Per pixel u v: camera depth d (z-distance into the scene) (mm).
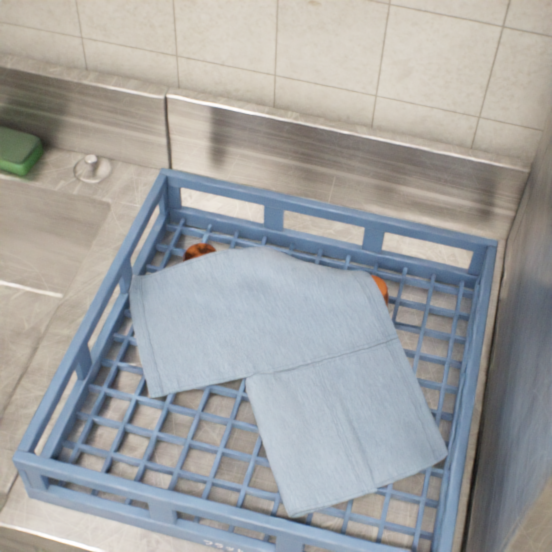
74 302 1236
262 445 1113
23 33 1314
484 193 1298
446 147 1265
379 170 1313
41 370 1162
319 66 1234
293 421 1103
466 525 1066
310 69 1241
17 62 1328
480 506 985
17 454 973
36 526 1026
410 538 1047
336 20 1170
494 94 1199
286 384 1141
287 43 1217
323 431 1103
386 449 1098
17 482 1059
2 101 1379
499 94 1197
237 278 1204
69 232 1448
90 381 1138
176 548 1021
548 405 727
